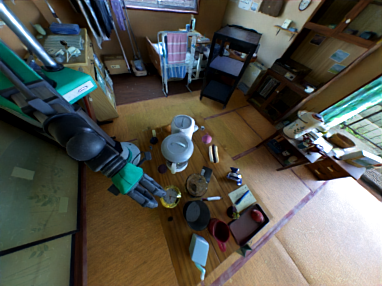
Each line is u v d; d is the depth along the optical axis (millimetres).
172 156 477
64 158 1088
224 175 707
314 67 1577
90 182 1192
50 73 565
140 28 2139
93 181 1201
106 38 1865
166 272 901
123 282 847
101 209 1076
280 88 1741
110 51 2214
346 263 1068
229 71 1627
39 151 881
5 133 714
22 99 272
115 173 263
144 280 865
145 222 1061
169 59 1682
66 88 531
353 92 1374
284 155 1508
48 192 838
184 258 480
